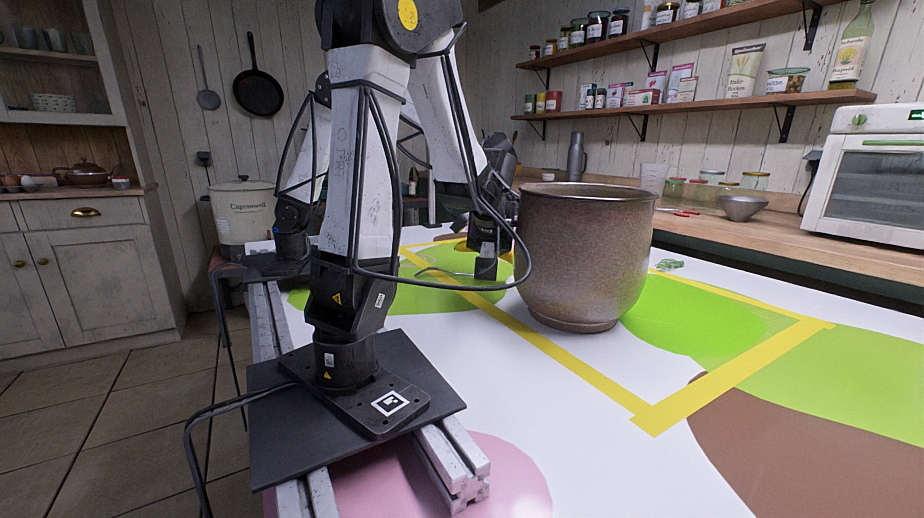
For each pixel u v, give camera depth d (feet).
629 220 1.797
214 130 7.318
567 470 1.201
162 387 5.628
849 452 1.301
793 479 1.189
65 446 4.517
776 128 4.590
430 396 1.304
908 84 3.644
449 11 1.253
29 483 4.031
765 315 2.369
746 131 4.866
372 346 1.300
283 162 2.363
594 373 1.717
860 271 2.681
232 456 4.439
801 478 1.193
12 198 5.301
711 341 2.031
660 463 1.237
